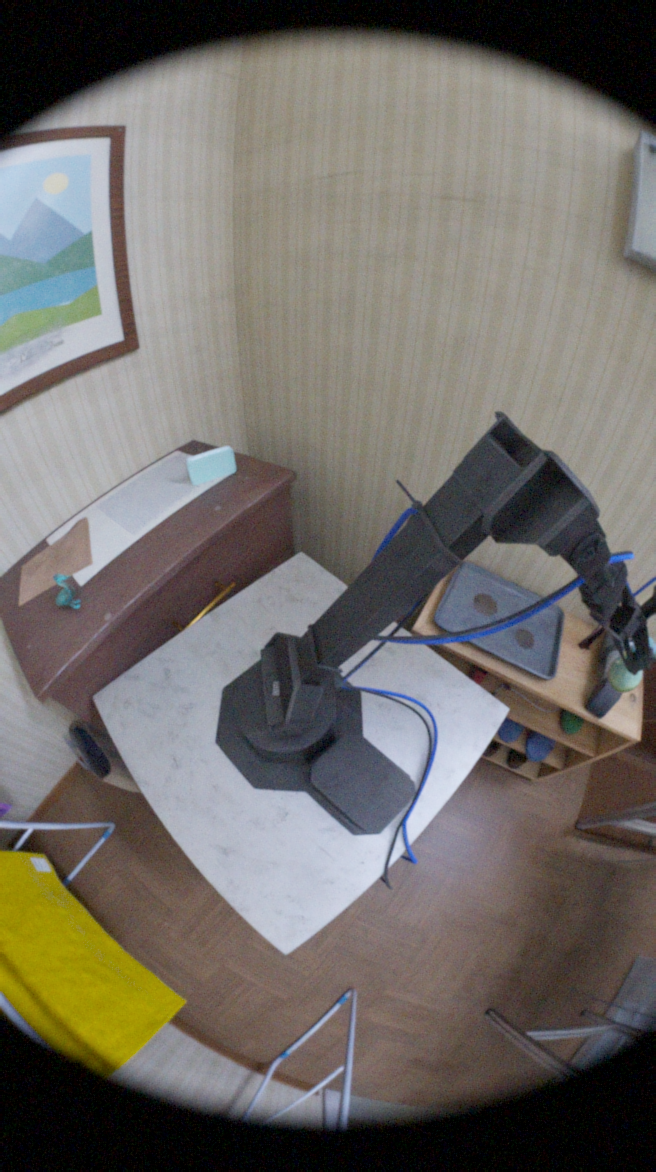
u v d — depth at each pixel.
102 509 0.637
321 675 0.282
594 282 0.296
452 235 0.370
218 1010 0.338
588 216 0.203
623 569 0.291
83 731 0.773
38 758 0.682
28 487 0.490
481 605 0.792
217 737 0.398
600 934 0.433
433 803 0.356
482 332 0.495
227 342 0.773
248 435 1.051
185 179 0.313
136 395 0.634
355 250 0.478
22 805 0.611
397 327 0.578
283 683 0.296
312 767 0.343
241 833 0.320
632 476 0.488
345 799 0.319
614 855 0.663
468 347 0.533
